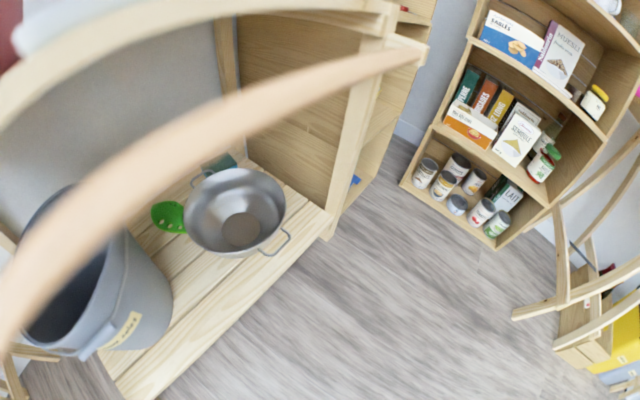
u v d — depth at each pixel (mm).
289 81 104
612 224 453
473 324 547
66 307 230
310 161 606
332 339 516
